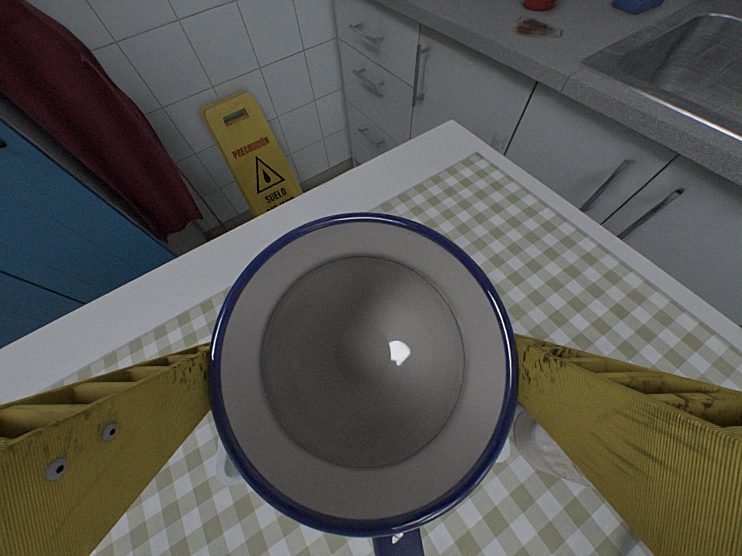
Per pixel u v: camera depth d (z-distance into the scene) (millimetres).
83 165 665
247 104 1088
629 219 571
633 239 584
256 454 71
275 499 64
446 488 67
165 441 59
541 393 66
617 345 383
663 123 434
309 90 1231
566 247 462
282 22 996
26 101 517
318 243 91
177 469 355
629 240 592
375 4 852
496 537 300
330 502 68
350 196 557
